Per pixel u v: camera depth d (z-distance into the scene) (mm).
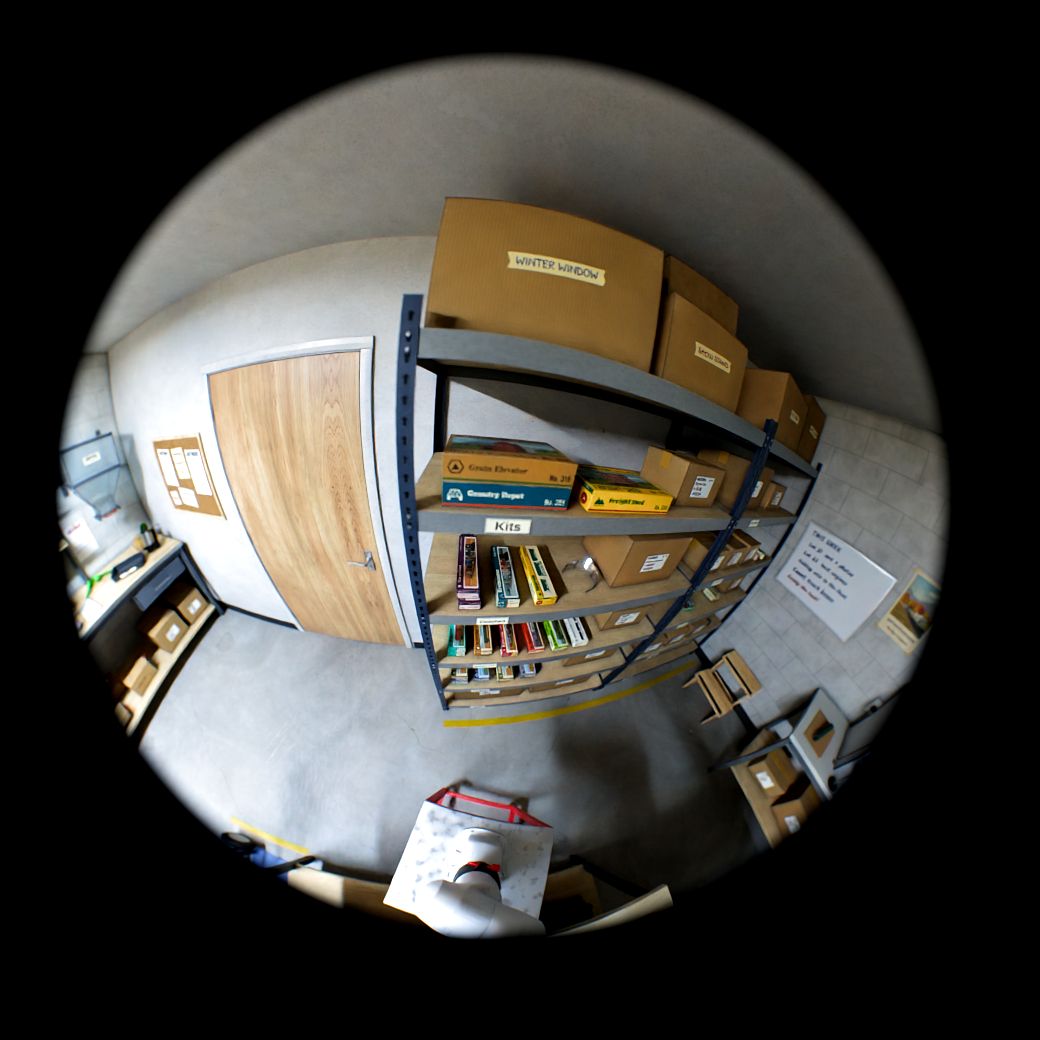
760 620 1045
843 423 528
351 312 610
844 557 516
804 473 835
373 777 634
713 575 889
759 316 461
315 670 1131
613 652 1170
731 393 502
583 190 272
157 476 585
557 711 1211
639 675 1445
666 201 221
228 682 696
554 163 203
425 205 358
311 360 657
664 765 732
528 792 696
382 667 1339
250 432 709
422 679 1332
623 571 776
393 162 179
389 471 922
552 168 219
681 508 674
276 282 455
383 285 587
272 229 250
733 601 1145
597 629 1014
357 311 614
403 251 535
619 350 399
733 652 1133
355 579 1171
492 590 754
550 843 215
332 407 761
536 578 778
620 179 206
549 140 140
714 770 550
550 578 840
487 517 492
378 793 555
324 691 1021
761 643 971
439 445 890
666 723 1020
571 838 412
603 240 285
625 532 576
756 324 520
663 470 730
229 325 460
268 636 1189
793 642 723
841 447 564
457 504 498
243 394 626
